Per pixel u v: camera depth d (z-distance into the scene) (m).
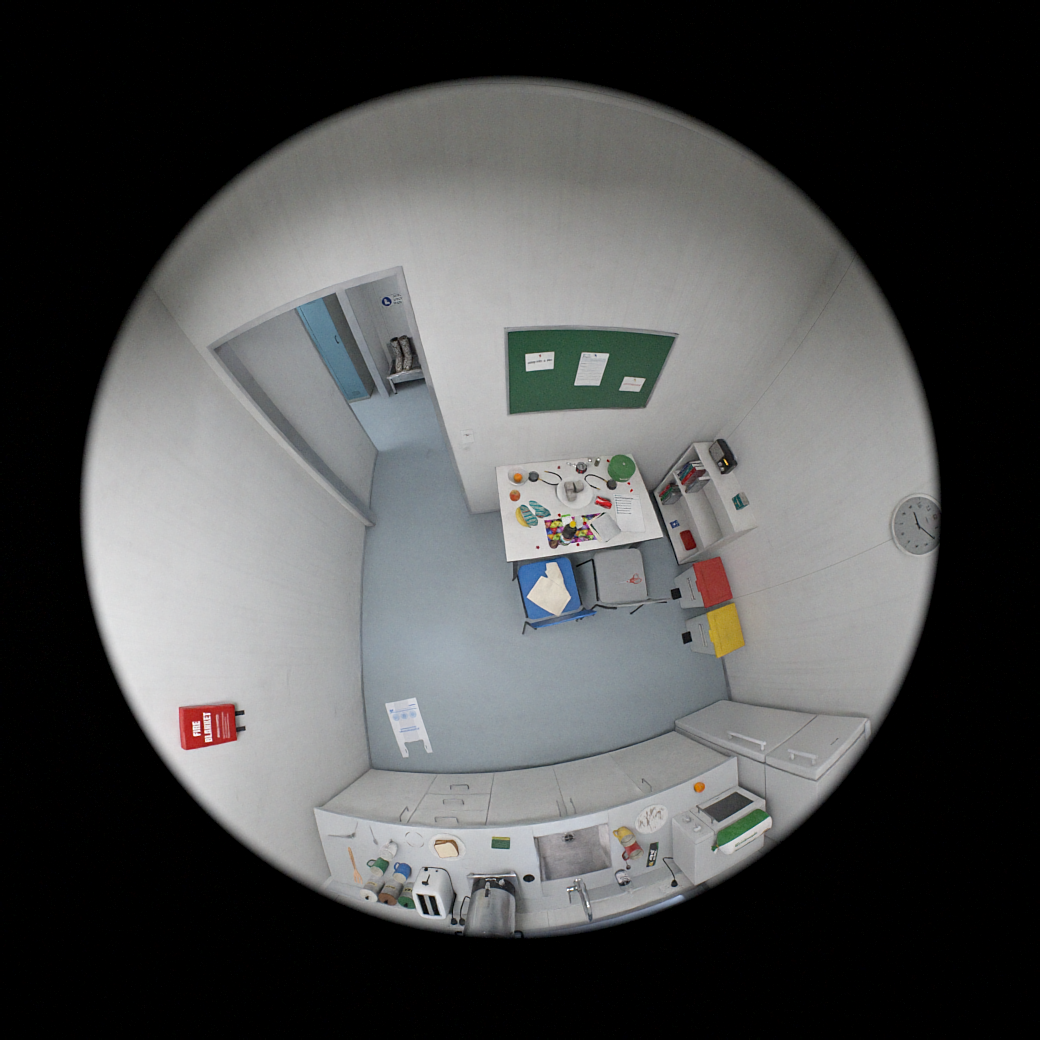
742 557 1.721
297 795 0.758
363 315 2.542
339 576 1.942
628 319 1.023
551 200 0.574
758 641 1.485
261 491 1.200
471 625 2.155
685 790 0.839
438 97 0.228
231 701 0.688
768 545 1.452
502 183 0.514
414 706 1.827
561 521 1.771
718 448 1.719
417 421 3.220
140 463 0.462
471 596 2.268
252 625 0.977
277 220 0.421
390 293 2.556
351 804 0.932
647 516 1.776
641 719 1.732
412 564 2.400
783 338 0.999
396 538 2.517
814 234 0.417
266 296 0.641
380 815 0.882
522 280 0.851
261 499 1.197
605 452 1.979
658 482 2.531
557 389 1.380
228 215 0.311
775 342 1.036
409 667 1.981
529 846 0.758
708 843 0.505
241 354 0.965
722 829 0.524
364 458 2.654
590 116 0.296
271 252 0.508
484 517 2.608
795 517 1.208
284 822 0.571
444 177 0.473
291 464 1.491
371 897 0.438
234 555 0.954
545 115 0.305
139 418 0.437
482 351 1.135
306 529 1.607
